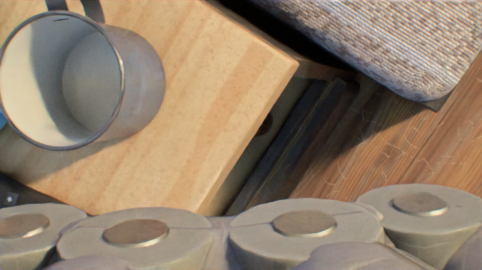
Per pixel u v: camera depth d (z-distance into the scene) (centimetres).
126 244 9.6
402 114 106.4
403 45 62.3
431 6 61.2
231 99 50.4
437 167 105.6
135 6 51.7
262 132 87.5
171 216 10.6
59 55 51.7
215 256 9.7
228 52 50.2
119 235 9.9
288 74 50.4
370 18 62.4
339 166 109.0
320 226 9.8
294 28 68.2
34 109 48.8
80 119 52.9
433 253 9.9
